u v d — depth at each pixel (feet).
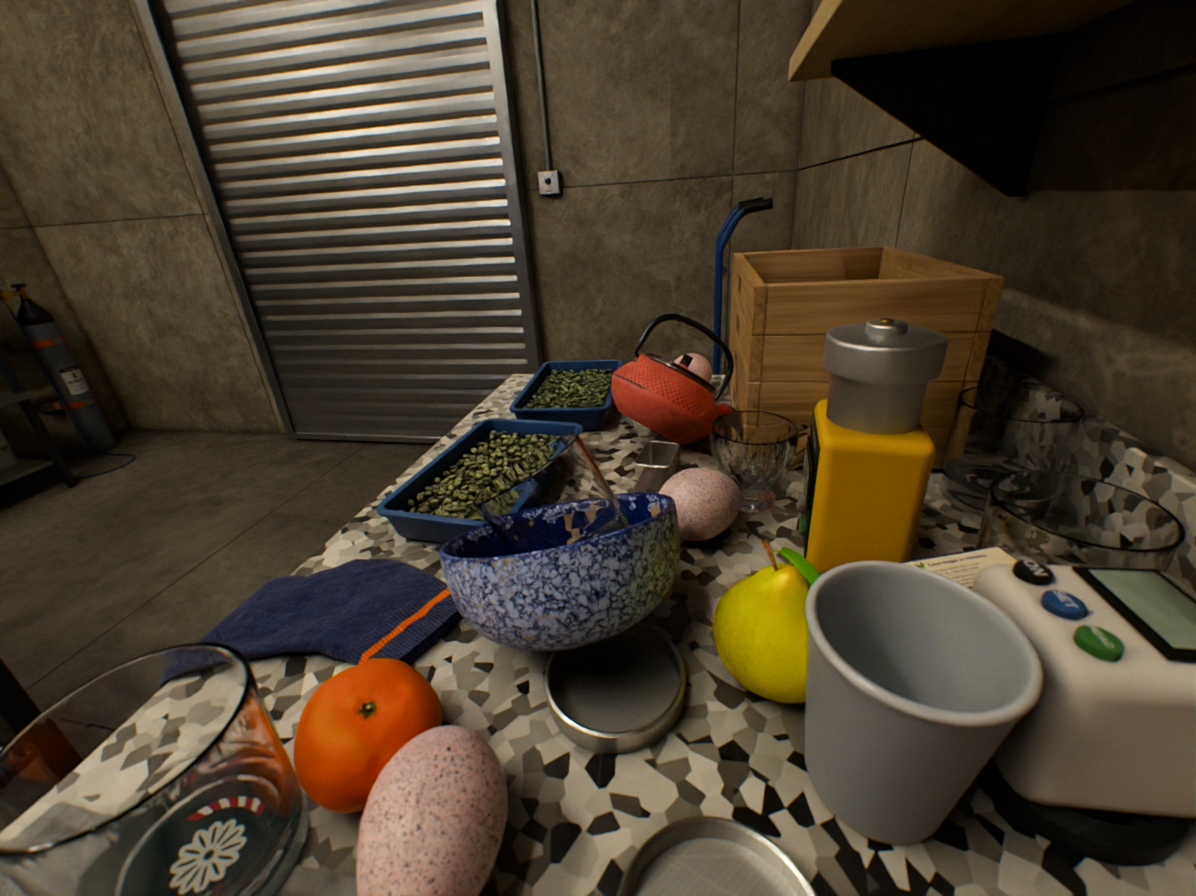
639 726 0.915
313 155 7.741
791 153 6.616
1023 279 1.741
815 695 0.719
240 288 8.766
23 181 9.053
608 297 7.865
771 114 6.483
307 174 7.876
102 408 10.576
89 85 8.083
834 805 0.760
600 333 8.130
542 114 6.920
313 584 1.287
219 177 8.163
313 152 7.712
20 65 8.169
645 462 1.753
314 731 0.793
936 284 1.414
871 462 1.084
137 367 10.343
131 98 8.037
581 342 8.256
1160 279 1.207
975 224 2.073
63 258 9.578
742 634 0.905
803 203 6.154
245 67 7.410
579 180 7.251
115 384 10.658
